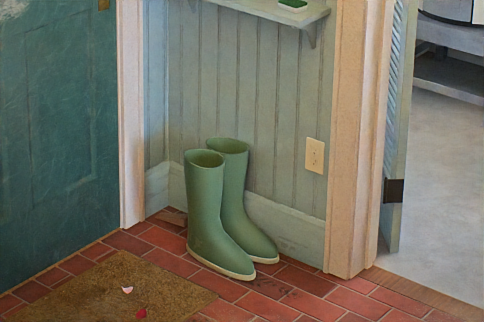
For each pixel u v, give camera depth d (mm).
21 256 3747
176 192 4244
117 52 3905
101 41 3824
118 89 3948
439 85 5044
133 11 3892
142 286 3770
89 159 3923
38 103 3660
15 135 3605
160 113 4159
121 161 4043
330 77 3692
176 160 4229
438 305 3715
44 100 3678
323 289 3792
